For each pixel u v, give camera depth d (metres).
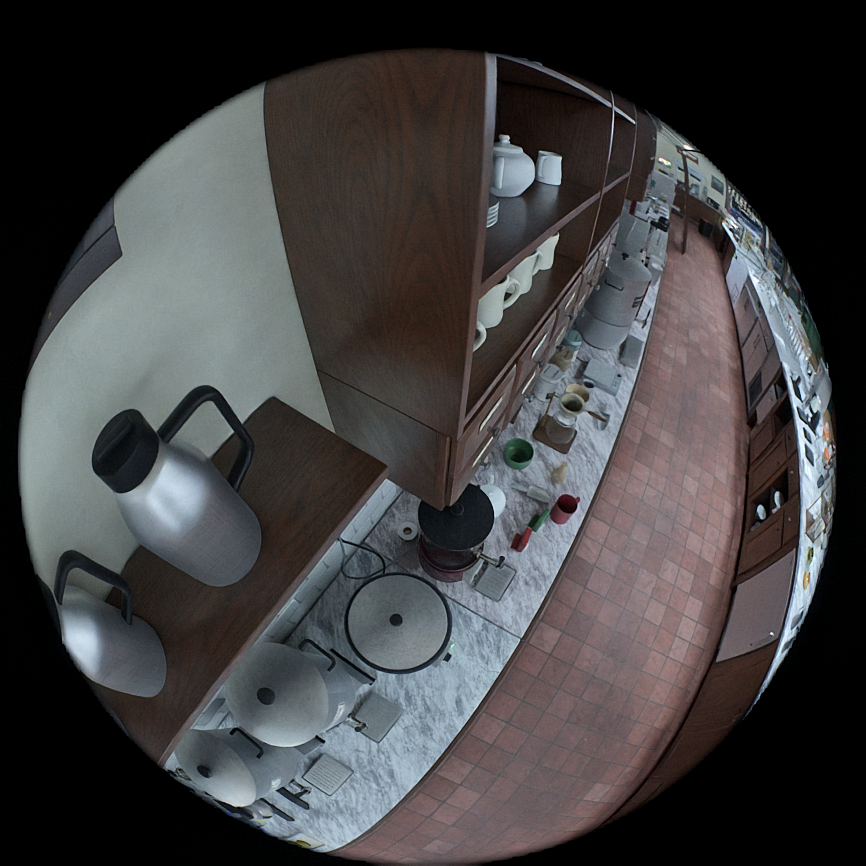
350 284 0.443
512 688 1.783
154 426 0.407
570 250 0.861
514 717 1.686
